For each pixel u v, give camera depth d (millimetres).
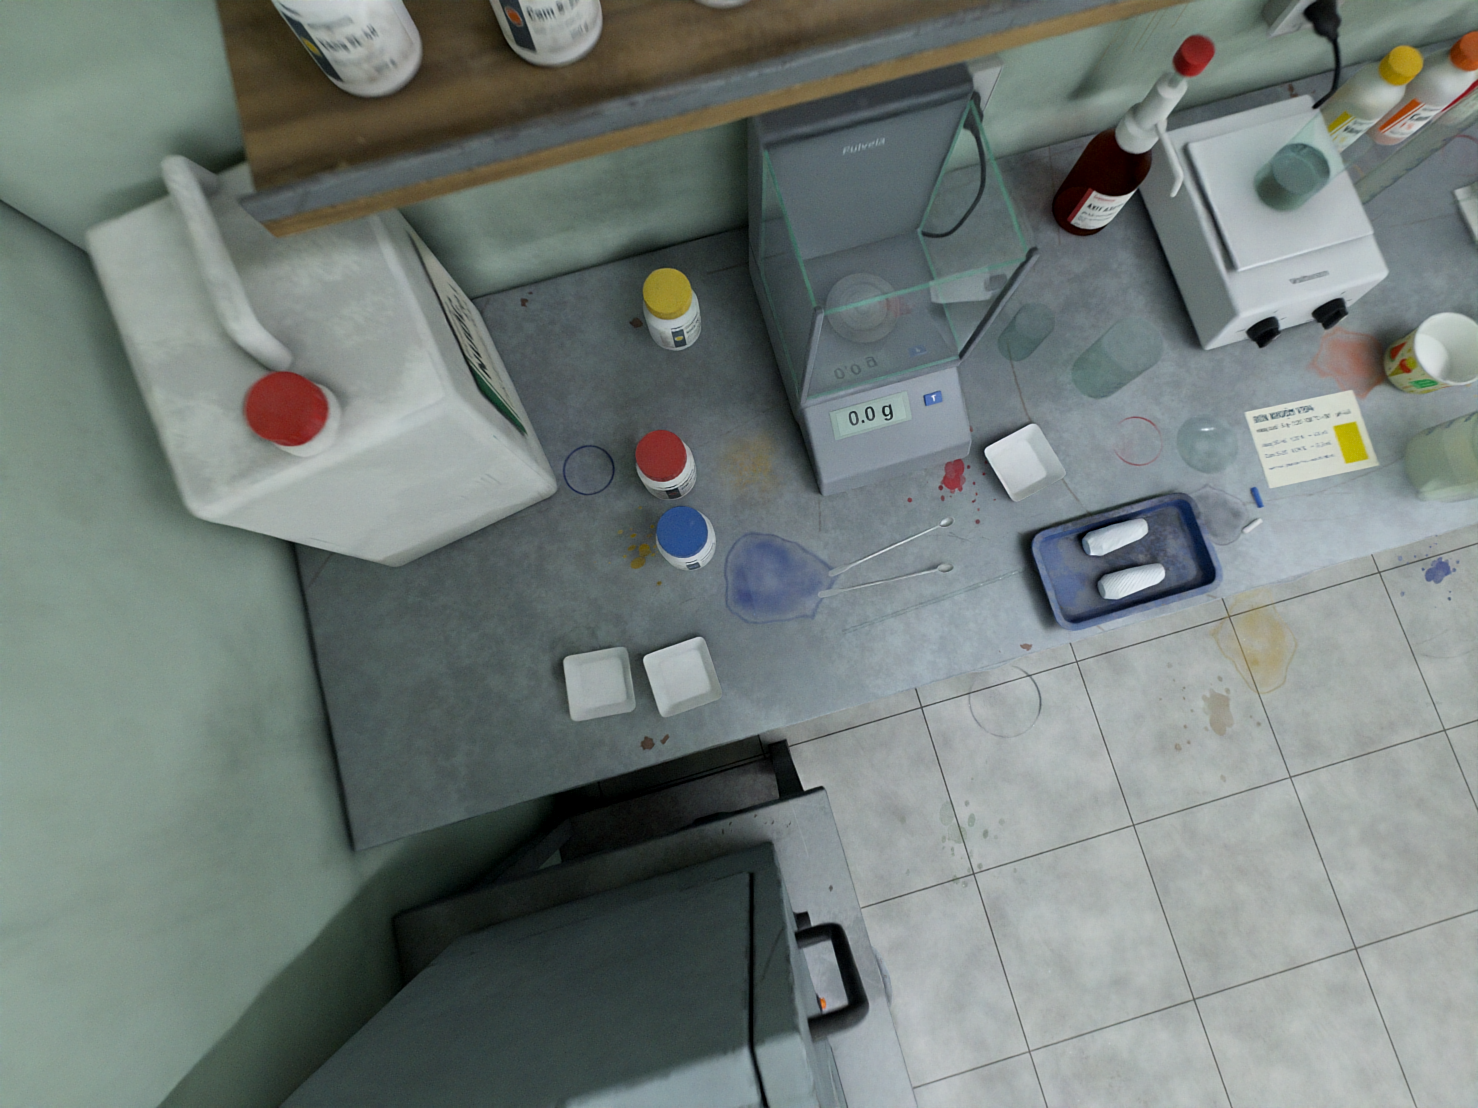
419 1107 481
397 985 884
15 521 568
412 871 989
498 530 912
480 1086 486
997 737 1712
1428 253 964
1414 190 977
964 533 911
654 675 876
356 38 443
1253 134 880
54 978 503
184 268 599
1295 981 1633
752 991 535
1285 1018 1622
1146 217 972
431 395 585
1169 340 947
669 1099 435
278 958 709
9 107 555
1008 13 479
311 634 912
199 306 594
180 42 544
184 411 581
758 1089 438
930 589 901
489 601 900
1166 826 1682
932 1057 1612
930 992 1632
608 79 490
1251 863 1670
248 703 767
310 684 881
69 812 546
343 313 593
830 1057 717
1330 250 870
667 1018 506
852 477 891
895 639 892
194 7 523
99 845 561
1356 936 1647
